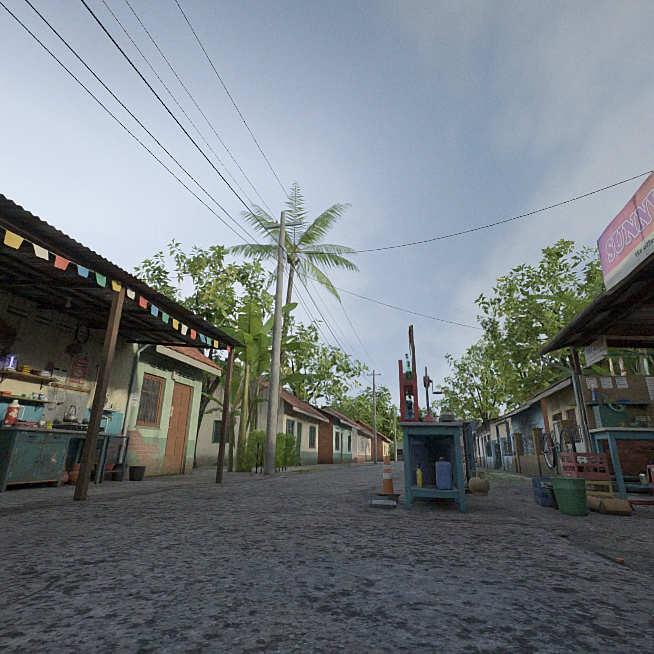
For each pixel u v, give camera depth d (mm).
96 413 4393
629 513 3823
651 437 4283
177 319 5974
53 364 6568
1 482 5211
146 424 8726
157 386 9178
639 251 4659
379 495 4948
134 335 7947
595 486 4586
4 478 5218
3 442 5388
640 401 4744
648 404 4696
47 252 3901
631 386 4806
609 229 5303
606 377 4886
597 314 6377
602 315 6935
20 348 6063
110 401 7687
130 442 8147
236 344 7578
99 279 4486
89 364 7253
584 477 4289
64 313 6684
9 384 5886
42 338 6406
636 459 7666
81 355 7096
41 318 6498
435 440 4578
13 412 5522
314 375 12554
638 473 7598
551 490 4082
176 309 5805
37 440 5646
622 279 5128
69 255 4161
